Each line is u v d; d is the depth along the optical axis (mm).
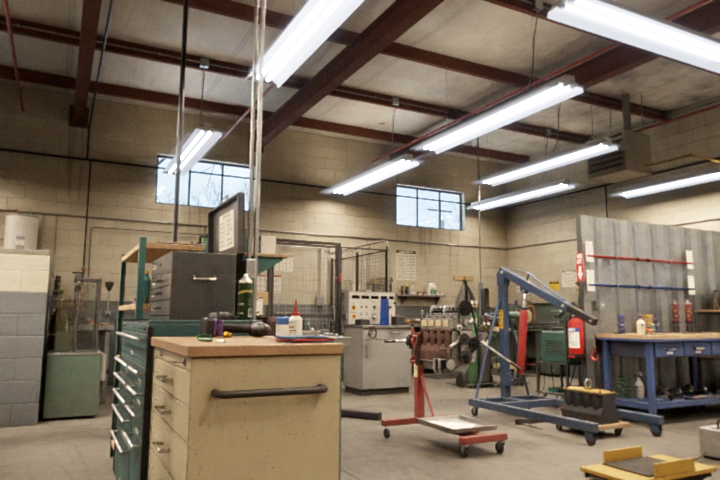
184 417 1658
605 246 6274
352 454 4331
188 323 2394
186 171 8832
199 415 1613
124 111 9060
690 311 6538
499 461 4153
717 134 8463
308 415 1758
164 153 9268
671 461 2708
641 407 5547
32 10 6248
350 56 6803
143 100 8521
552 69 7631
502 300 6282
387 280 8550
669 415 6188
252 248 3282
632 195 9206
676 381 6541
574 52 7124
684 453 4444
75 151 8677
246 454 1661
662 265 6668
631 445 4710
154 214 9095
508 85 8183
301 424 1745
